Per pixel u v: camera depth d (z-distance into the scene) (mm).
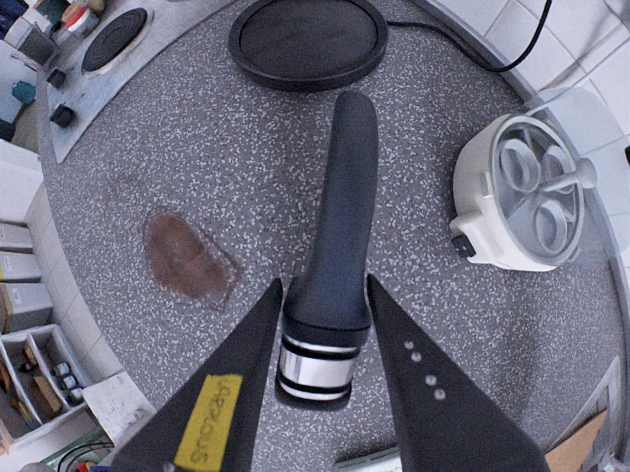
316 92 232
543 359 205
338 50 218
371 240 222
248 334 100
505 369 208
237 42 223
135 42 242
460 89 226
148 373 224
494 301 213
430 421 55
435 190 222
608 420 176
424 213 221
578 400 193
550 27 119
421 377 71
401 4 236
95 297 232
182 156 235
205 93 238
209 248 228
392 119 227
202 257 228
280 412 217
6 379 513
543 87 188
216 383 74
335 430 213
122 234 234
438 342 214
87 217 238
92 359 1147
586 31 82
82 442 659
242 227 228
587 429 180
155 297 228
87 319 1161
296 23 222
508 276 214
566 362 201
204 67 241
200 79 240
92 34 260
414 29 233
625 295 180
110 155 241
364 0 215
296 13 223
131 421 408
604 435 172
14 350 748
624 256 177
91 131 246
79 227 238
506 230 155
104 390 425
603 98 116
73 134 243
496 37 194
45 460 374
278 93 234
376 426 212
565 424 191
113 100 247
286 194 228
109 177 239
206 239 229
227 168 232
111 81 244
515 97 223
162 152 236
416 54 231
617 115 109
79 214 239
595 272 205
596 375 193
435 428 53
